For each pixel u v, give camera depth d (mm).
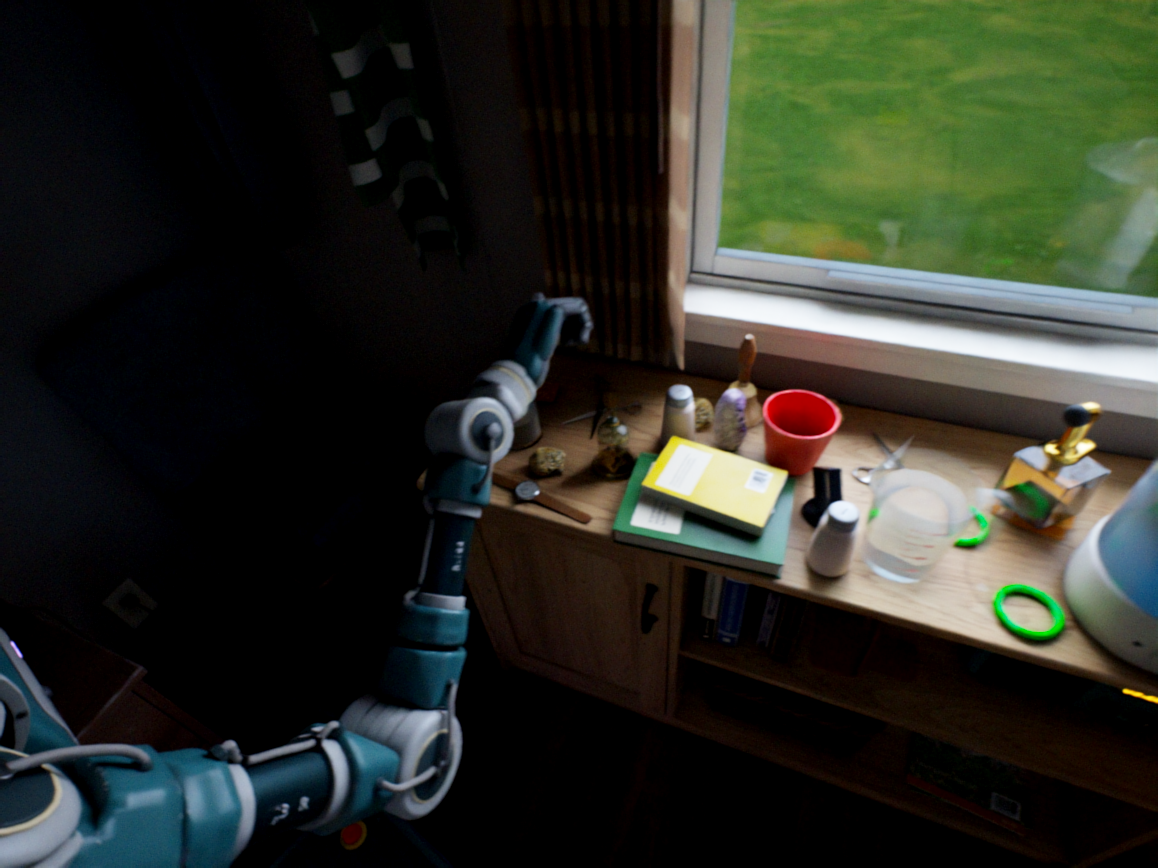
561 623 1241
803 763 1262
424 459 1442
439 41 905
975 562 830
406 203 1053
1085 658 730
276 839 1336
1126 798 905
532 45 770
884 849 1220
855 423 1027
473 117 971
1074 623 760
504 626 1346
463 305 1268
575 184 893
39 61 1010
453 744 596
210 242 1351
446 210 1035
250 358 1371
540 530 1003
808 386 1080
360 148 942
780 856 1229
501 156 1000
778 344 1030
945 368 944
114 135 1135
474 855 1280
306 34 982
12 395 1081
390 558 1824
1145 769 923
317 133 1108
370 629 1668
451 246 1168
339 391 1675
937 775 1213
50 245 1082
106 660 967
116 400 1155
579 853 1265
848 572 838
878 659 1075
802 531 891
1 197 1006
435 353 1409
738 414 940
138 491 1329
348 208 1204
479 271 1184
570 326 775
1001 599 780
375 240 1236
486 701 1503
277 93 1081
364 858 1081
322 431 1544
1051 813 1161
